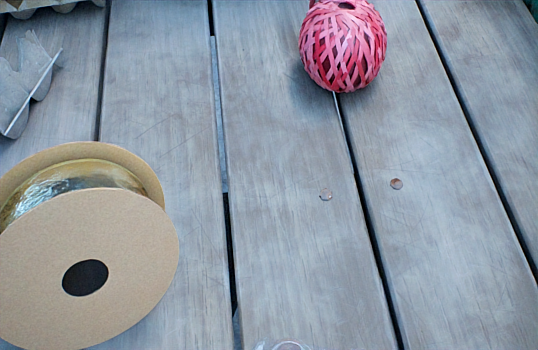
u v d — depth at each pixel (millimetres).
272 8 745
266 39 710
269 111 637
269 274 518
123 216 418
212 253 533
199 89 661
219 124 1519
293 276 516
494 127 610
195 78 672
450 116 622
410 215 549
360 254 527
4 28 760
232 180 583
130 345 483
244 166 593
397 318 492
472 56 676
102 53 716
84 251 422
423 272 513
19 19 751
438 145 599
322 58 602
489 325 482
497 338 475
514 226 549
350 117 627
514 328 479
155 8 753
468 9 728
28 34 646
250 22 730
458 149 594
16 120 611
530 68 661
